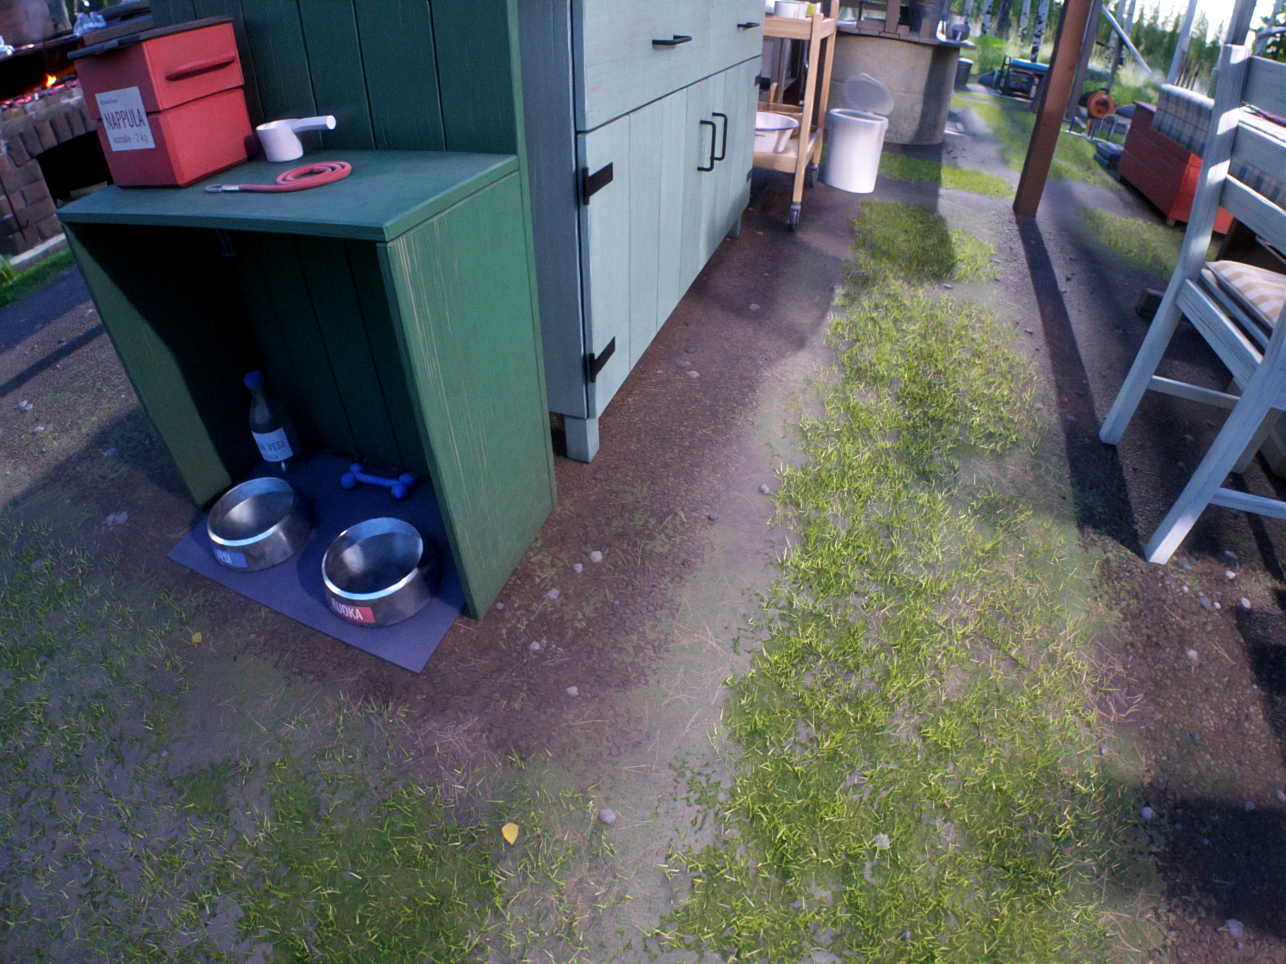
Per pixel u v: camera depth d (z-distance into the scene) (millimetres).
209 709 820
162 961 553
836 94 3605
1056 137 2398
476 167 714
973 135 4091
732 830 734
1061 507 1178
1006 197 2863
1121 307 1945
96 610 921
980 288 1969
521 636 953
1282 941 540
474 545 897
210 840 671
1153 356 1180
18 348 1677
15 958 509
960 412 1419
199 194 703
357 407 1176
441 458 765
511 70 692
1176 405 1483
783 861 699
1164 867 646
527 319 897
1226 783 720
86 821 664
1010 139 4126
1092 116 5879
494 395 858
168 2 747
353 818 724
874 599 1000
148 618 933
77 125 2319
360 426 1209
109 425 1347
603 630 966
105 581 984
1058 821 714
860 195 2680
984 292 1946
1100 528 1133
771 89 2373
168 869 639
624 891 676
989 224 2501
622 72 903
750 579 1046
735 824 740
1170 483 1236
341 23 708
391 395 1120
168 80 654
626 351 1245
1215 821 681
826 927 640
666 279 1396
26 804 663
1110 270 2209
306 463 1239
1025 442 1338
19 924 542
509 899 664
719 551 1092
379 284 967
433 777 776
